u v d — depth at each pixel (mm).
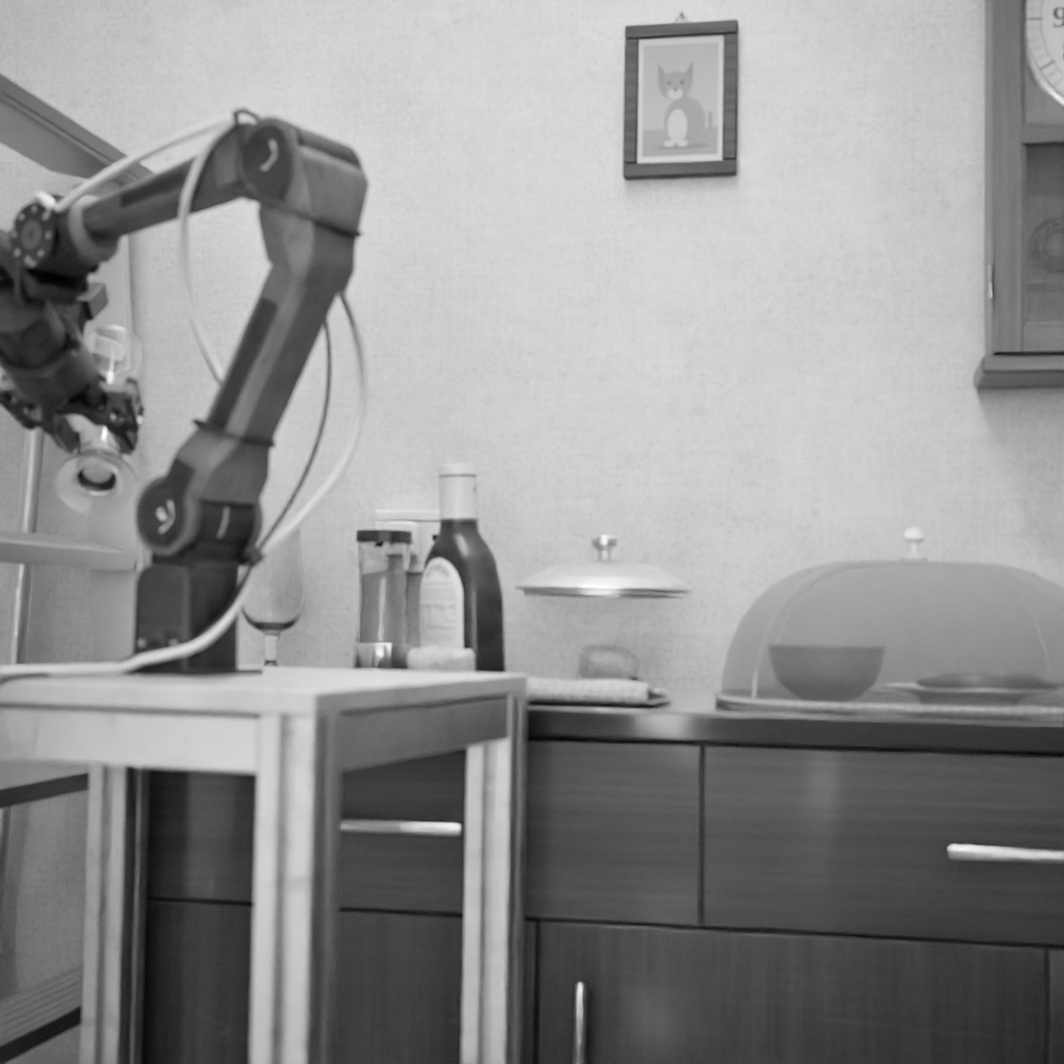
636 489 1921
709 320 1915
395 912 1508
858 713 1455
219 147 1240
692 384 1915
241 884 1532
